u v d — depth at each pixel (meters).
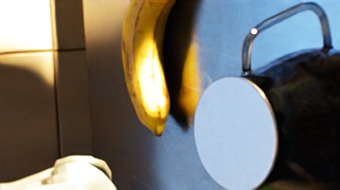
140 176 0.968
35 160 1.103
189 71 0.902
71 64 1.132
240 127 0.678
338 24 0.767
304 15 0.793
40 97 1.106
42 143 1.108
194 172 0.908
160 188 0.947
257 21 0.832
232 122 0.684
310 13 0.788
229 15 0.857
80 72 1.140
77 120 1.138
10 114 1.082
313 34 0.787
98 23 0.999
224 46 0.865
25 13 1.092
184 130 0.914
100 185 0.165
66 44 1.127
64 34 1.125
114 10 0.977
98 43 1.002
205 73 0.886
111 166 1.002
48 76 1.112
